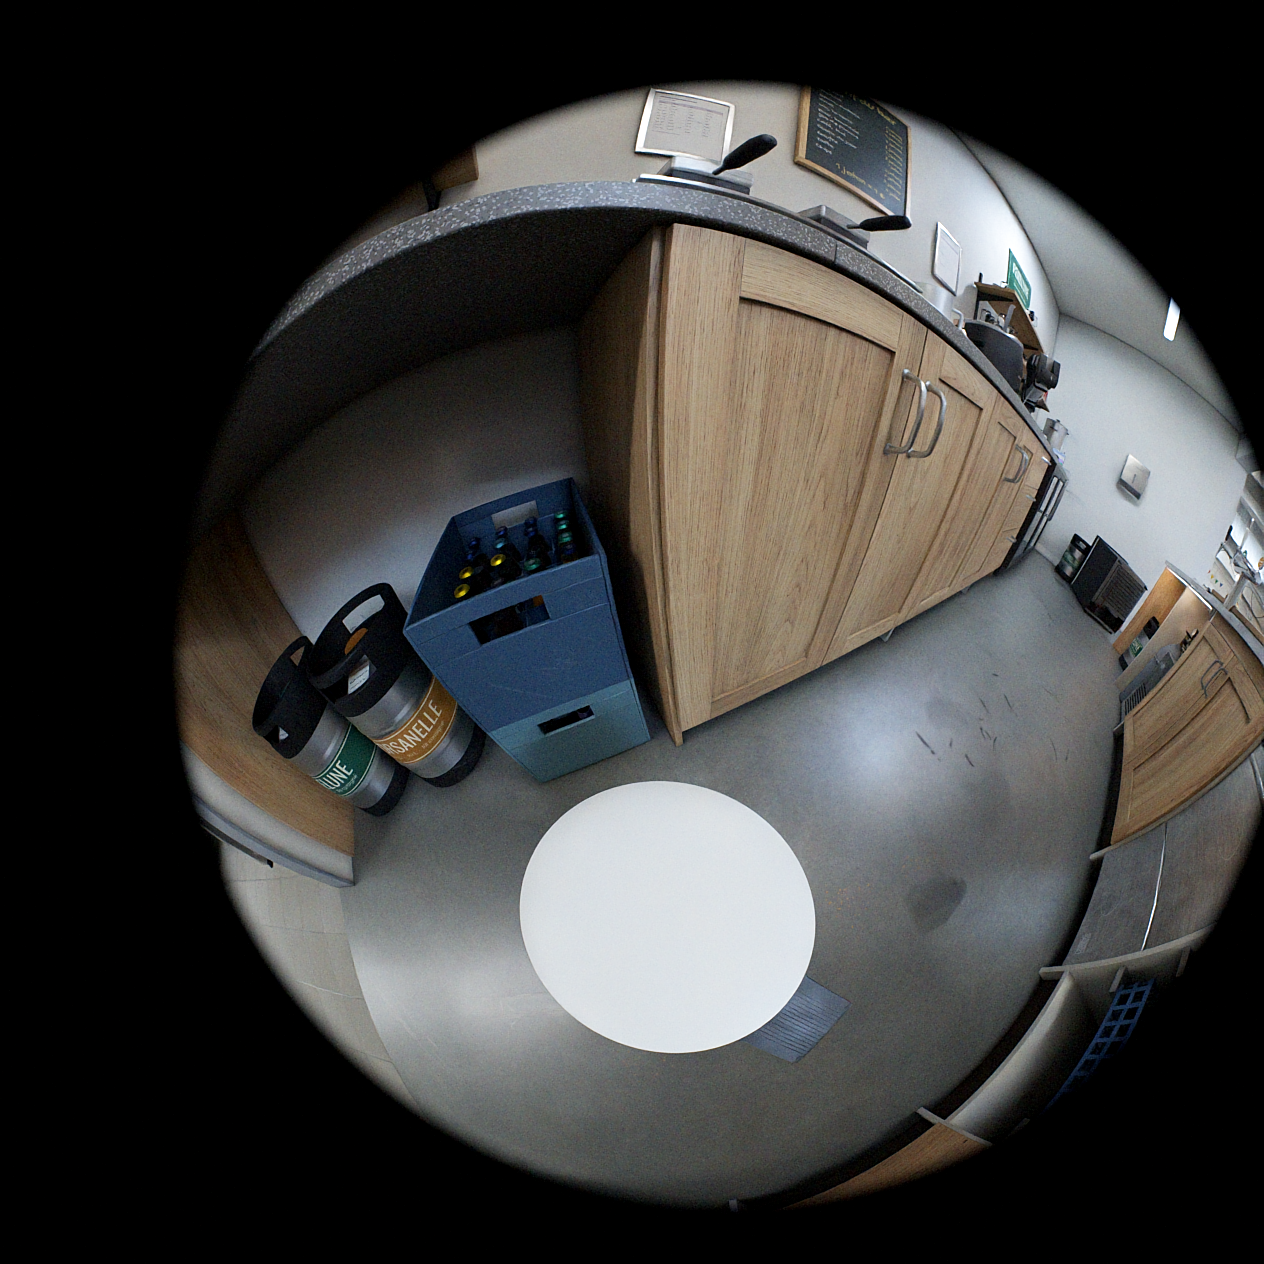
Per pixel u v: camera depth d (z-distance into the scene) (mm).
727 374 232
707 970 159
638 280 156
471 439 475
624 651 501
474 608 307
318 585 346
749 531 399
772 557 455
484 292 130
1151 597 876
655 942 171
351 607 361
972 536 869
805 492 398
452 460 476
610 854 217
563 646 426
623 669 528
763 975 159
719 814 256
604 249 127
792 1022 134
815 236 122
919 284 305
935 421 407
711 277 149
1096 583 1427
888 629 927
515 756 519
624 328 219
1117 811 424
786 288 175
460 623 306
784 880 218
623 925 177
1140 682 757
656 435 265
